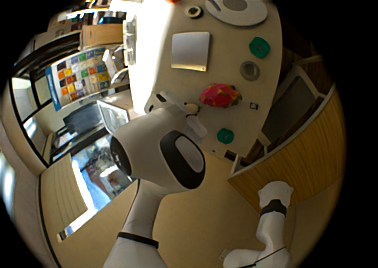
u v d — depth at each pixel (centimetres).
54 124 209.0
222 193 95.9
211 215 79.6
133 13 21.0
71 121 150.6
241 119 29.0
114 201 88.3
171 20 19.7
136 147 13.6
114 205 85.1
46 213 48.6
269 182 30.4
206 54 22.7
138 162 13.6
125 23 23.9
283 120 53.5
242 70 19.2
